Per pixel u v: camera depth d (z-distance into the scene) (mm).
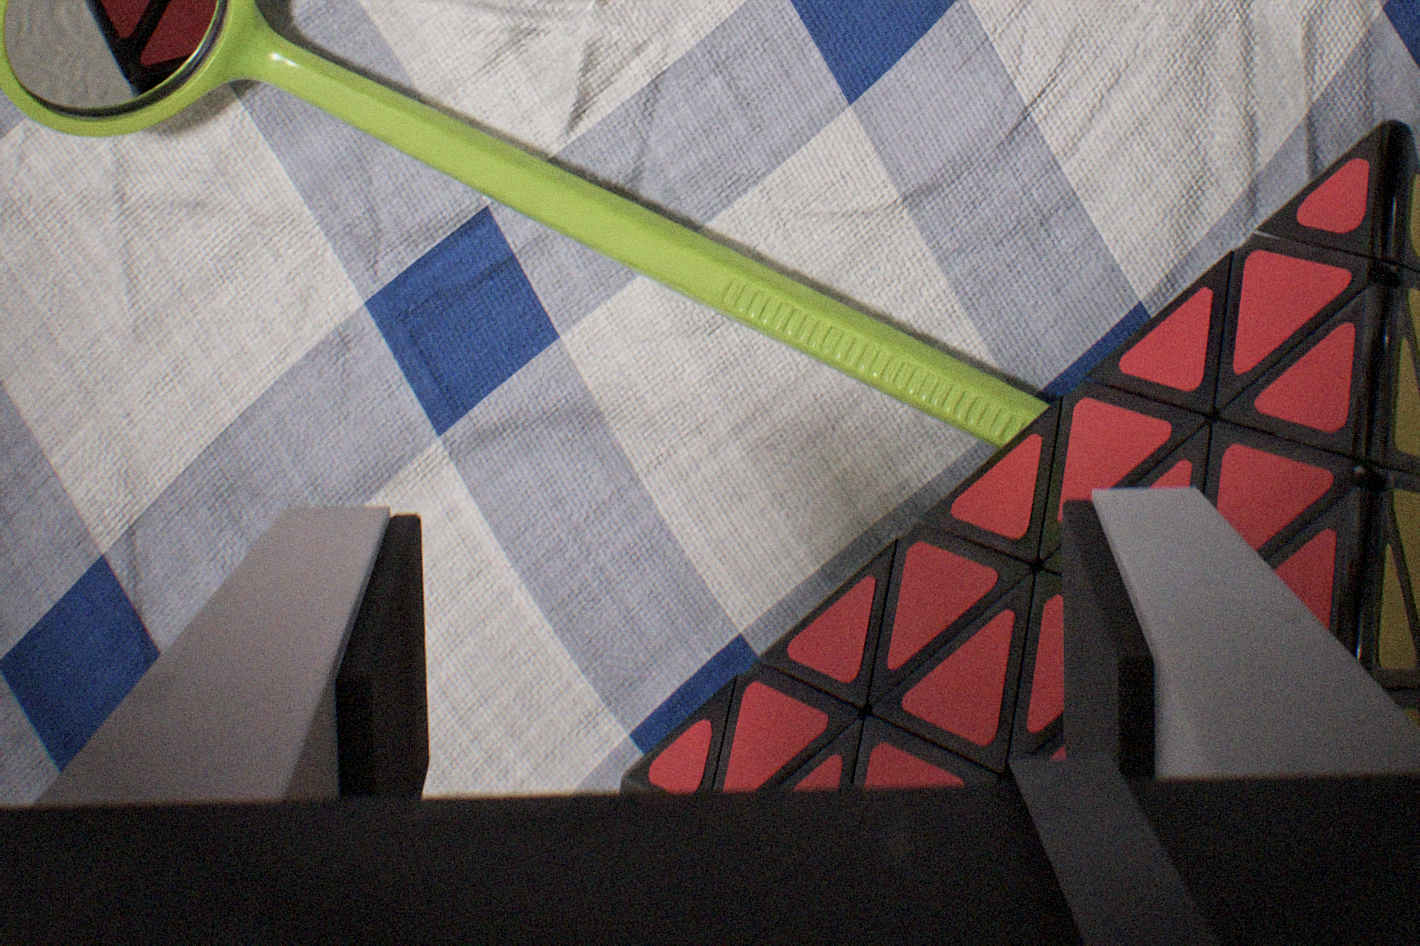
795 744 313
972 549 313
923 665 308
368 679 187
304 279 327
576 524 331
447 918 122
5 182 326
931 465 331
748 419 330
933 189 327
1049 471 312
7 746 333
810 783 309
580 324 329
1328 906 122
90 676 333
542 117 325
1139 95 326
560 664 333
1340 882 124
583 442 330
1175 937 106
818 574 332
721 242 328
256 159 326
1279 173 328
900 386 320
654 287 328
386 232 327
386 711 195
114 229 326
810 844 129
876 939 120
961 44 325
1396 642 281
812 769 310
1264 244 310
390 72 325
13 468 330
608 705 334
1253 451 294
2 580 331
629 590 332
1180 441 302
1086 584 204
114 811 133
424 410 330
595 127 326
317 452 330
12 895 125
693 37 324
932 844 128
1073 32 325
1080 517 214
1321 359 295
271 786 167
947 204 327
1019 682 298
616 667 333
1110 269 329
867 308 329
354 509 218
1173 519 212
